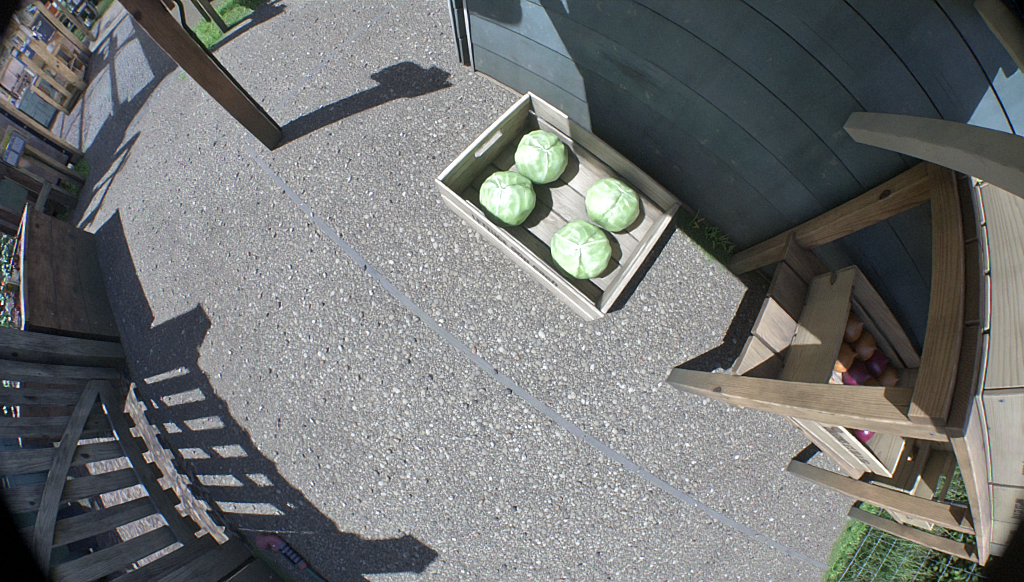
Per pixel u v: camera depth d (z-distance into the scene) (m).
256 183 0.931
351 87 1.014
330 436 0.771
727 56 0.455
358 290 0.861
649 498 0.750
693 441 0.785
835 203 0.500
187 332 0.810
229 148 0.966
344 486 0.740
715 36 0.438
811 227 0.550
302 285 0.860
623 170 0.821
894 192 0.314
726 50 0.446
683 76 0.565
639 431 0.794
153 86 1.097
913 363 0.425
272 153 0.956
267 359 0.809
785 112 0.456
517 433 0.792
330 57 1.053
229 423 0.755
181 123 1.010
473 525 0.730
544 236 0.893
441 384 0.815
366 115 0.984
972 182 0.142
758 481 0.748
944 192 0.185
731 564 0.679
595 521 0.736
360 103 0.996
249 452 0.739
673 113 0.671
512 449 0.782
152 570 0.275
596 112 0.851
